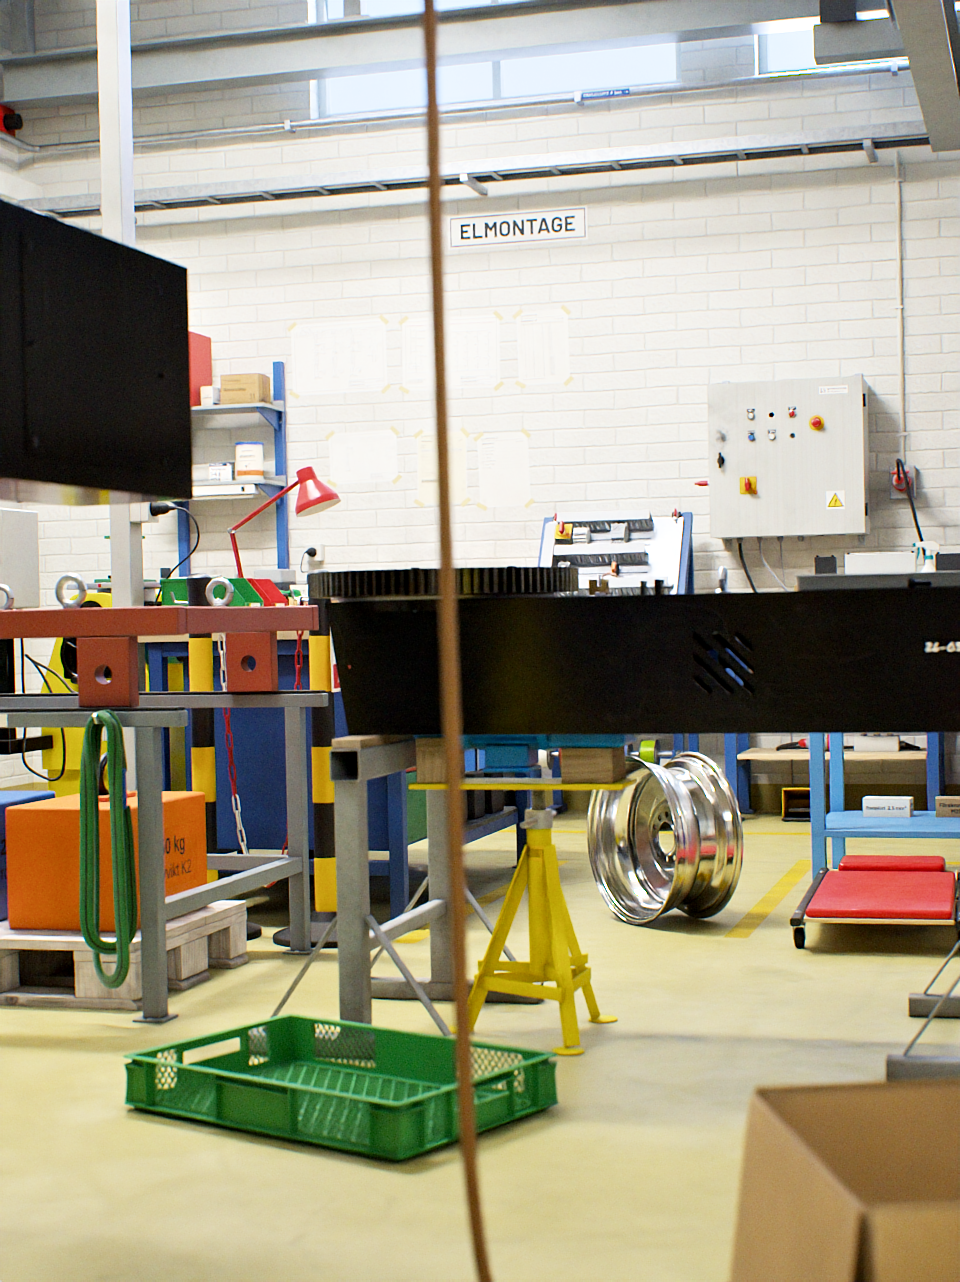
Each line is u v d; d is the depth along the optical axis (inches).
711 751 318.25
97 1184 113.36
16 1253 101.20
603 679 142.94
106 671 218.43
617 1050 145.15
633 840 211.24
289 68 327.17
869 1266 64.54
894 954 182.74
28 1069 143.19
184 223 341.62
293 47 326.89
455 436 328.92
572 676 143.57
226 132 336.39
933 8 229.29
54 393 110.61
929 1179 81.47
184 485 126.63
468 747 151.17
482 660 145.42
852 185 310.14
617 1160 115.96
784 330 313.56
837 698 138.34
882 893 192.16
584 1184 111.22
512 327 325.86
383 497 332.69
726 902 201.74
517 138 324.93
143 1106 129.29
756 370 314.92
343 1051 139.46
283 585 325.87
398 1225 104.46
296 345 336.36
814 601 138.63
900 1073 133.24
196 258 341.15
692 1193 109.05
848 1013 156.58
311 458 336.10
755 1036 148.88
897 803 234.92
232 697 191.80
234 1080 124.72
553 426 324.30
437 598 145.77
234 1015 161.18
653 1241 100.87
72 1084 138.20
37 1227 105.50
